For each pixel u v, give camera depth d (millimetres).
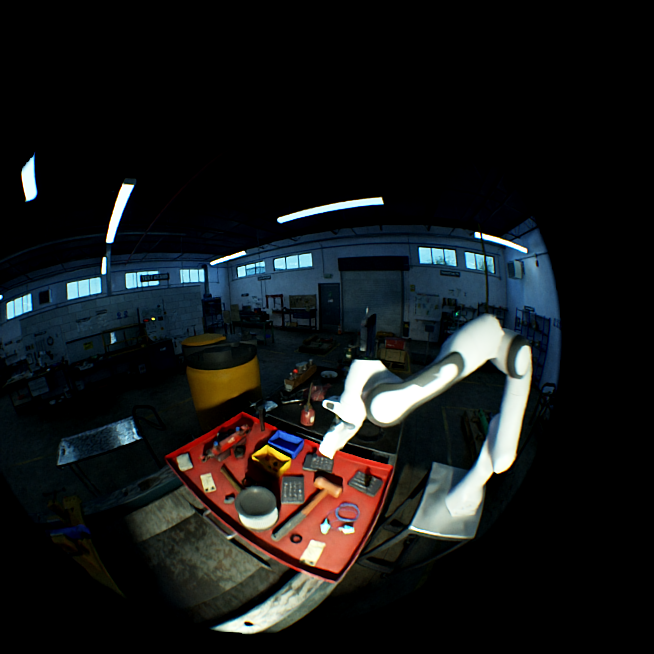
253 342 2290
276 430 953
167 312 4786
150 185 2428
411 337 5633
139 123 696
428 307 4934
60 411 2067
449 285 4155
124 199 1652
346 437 469
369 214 4573
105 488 1013
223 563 304
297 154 2160
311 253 7531
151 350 3896
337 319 7706
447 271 4067
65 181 825
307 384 1465
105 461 1401
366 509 408
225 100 755
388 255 5487
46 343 2137
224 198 3811
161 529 411
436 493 315
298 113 853
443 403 1983
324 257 7208
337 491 495
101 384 3048
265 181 3178
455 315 4174
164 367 4191
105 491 974
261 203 4327
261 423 954
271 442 839
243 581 218
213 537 433
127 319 3906
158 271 7910
